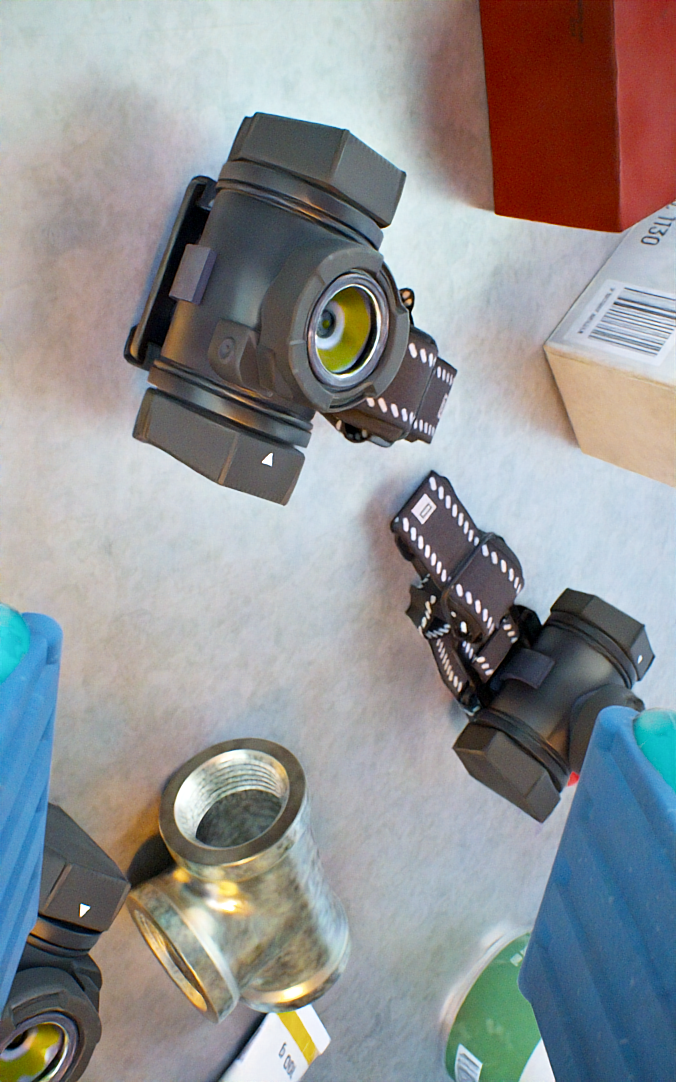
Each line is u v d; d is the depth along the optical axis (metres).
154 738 0.322
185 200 0.258
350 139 0.232
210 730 0.338
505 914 0.521
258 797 0.341
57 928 0.244
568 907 0.076
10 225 0.241
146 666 0.311
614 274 0.396
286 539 0.334
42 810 0.074
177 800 0.323
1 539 0.265
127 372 0.275
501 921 0.520
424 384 0.308
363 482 0.350
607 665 0.398
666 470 0.395
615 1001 0.067
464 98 0.325
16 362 0.253
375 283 0.234
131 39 0.246
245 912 0.314
